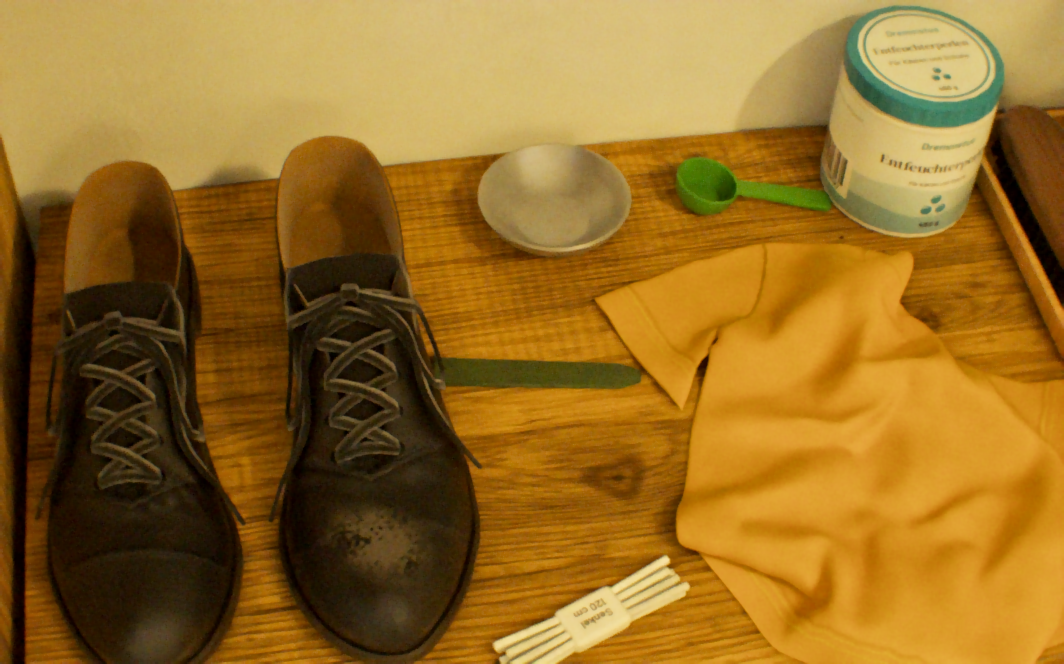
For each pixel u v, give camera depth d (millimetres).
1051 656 739
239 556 754
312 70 887
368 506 735
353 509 734
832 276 856
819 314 842
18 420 840
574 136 966
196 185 938
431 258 900
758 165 960
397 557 717
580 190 927
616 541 779
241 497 788
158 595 701
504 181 919
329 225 877
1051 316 867
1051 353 868
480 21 882
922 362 810
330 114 915
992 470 795
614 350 860
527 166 927
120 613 694
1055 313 861
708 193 937
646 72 935
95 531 721
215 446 809
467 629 743
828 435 808
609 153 962
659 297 880
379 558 717
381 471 745
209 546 732
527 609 752
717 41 925
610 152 963
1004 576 749
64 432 738
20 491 821
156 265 854
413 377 768
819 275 867
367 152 836
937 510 785
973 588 753
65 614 724
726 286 889
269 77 884
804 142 976
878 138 874
